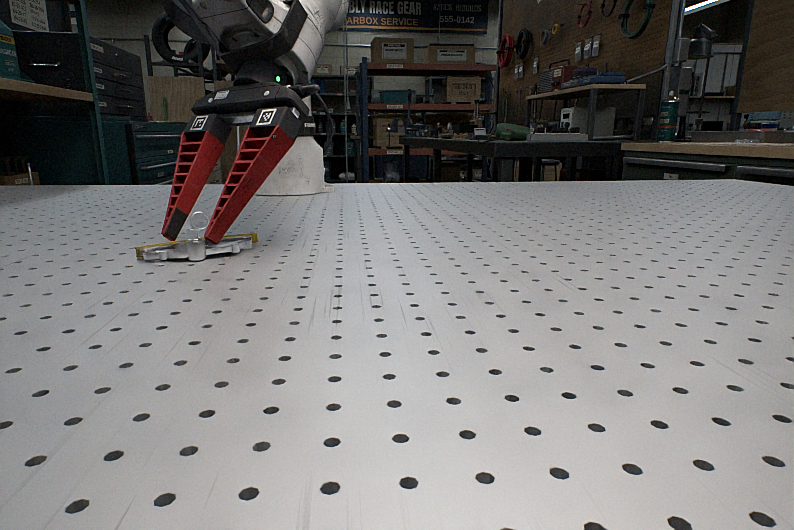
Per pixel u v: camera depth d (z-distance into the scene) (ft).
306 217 2.276
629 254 1.581
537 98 9.243
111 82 7.688
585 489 0.539
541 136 7.220
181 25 1.975
